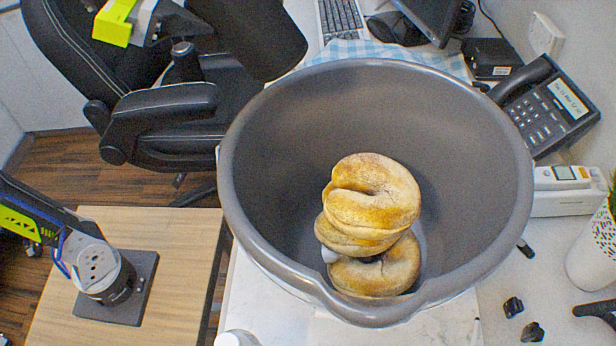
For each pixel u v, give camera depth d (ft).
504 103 2.244
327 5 3.542
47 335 1.869
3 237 5.148
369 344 1.610
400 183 1.583
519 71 2.150
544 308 1.605
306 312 1.736
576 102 1.874
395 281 1.625
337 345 1.622
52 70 5.155
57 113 5.911
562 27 2.155
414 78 1.589
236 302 1.796
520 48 2.856
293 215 1.946
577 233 1.832
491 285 1.725
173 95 2.612
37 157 6.294
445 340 1.578
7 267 4.776
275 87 1.546
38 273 4.684
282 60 1.240
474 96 1.423
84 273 1.681
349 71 1.637
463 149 1.567
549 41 2.195
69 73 2.714
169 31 1.091
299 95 1.634
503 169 1.298
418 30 3.169
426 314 1.668
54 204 1.526
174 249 2.194
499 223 1.170
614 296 1.569
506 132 1.289
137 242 2.246
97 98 2.939
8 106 5.777
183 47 3.408
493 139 1.370
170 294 2.008
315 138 1.823
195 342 1.826
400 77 1.616
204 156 3.354
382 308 0.929
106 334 1.871
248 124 1.458
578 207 1.826
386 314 0.913
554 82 2.019
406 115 1.728
